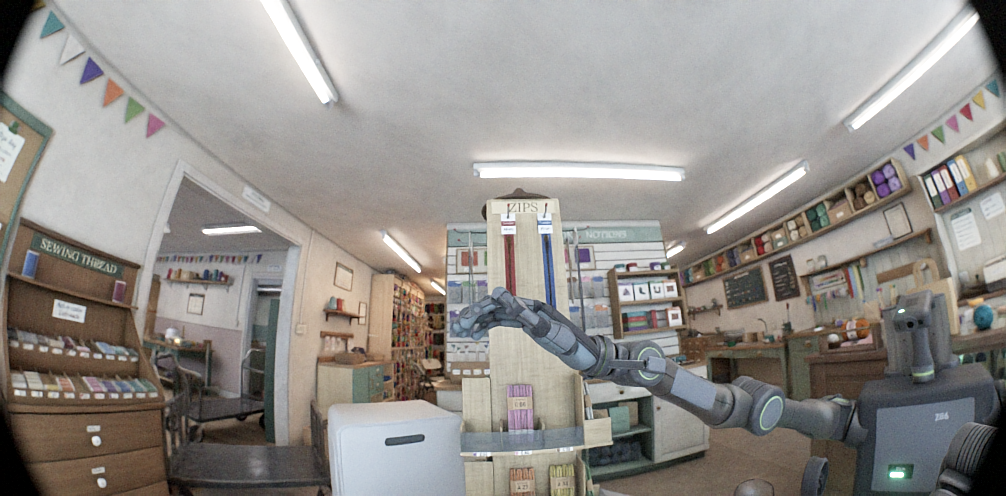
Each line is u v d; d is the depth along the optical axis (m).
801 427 0.382
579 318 2.422
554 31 0.969
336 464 0.829
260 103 1.134
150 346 2.511
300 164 1.694
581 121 1.489
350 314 3.233
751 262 3.211
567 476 0.603
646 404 1.993
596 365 0.372
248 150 1.457
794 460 1.192
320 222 2.625
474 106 1.374
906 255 1.158
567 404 0.687
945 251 0.712
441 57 1.076
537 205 0.870
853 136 1.230
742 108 1.257
